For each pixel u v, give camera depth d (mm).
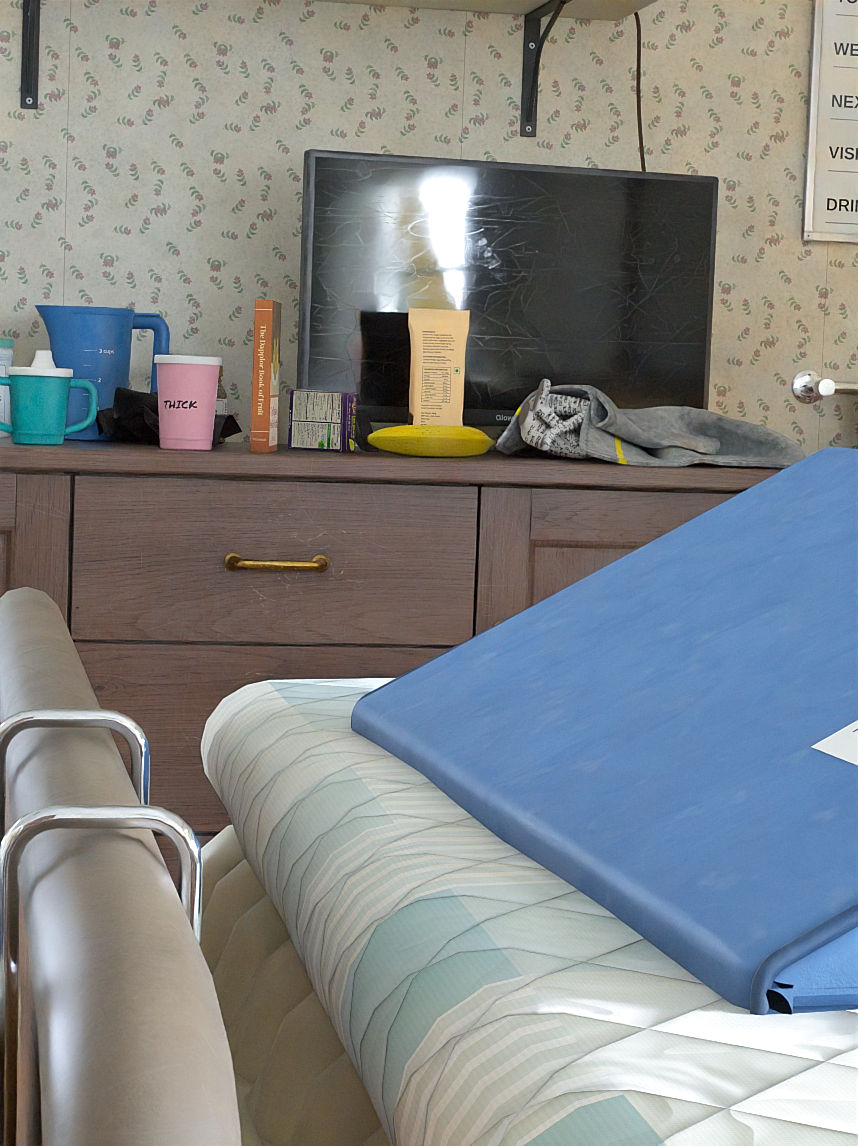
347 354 3061
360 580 2824
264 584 2804
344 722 1131
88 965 490
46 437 2823
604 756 854
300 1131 869
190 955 504
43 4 3152
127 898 535
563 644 1027
